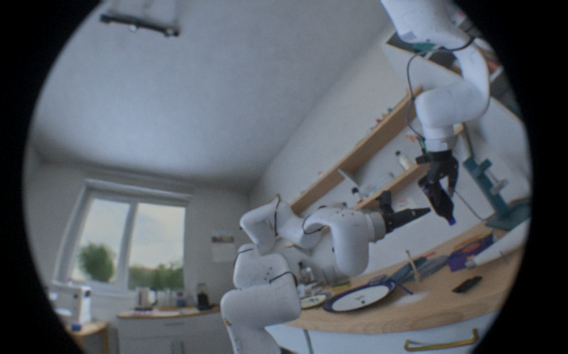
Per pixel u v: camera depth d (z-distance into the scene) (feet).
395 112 1.937
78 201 2.843
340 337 0.932
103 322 1.538
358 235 0.769
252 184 7.638
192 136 4.475
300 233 1.196
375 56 2.768
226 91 3.599
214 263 5.035
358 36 2.701
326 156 4.070
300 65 3.388
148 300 2.647
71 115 1.933
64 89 1.343
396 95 2.422
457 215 1.404
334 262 3.303
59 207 2.187
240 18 2.112
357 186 3.102
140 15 1.283
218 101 3.779
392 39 1.653
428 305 0.518
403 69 1.920
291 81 3.768
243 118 4.486
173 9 1.498
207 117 4.095
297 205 4.064
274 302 0.761
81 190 3.040
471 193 1.243
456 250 0.743
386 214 1.031
